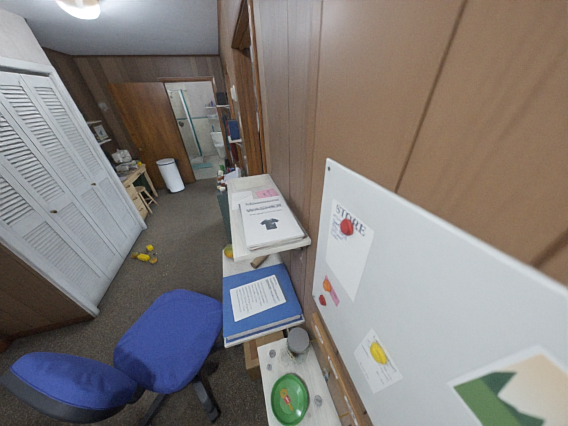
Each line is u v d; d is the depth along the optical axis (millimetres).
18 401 1287
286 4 343
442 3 121
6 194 1300
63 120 1879
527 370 111
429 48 133
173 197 3883
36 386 570
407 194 173
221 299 1869
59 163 1743
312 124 332
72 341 1599
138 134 3636
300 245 456
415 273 175
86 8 1331
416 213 162
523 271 105
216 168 5364
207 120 6032
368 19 178
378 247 218
